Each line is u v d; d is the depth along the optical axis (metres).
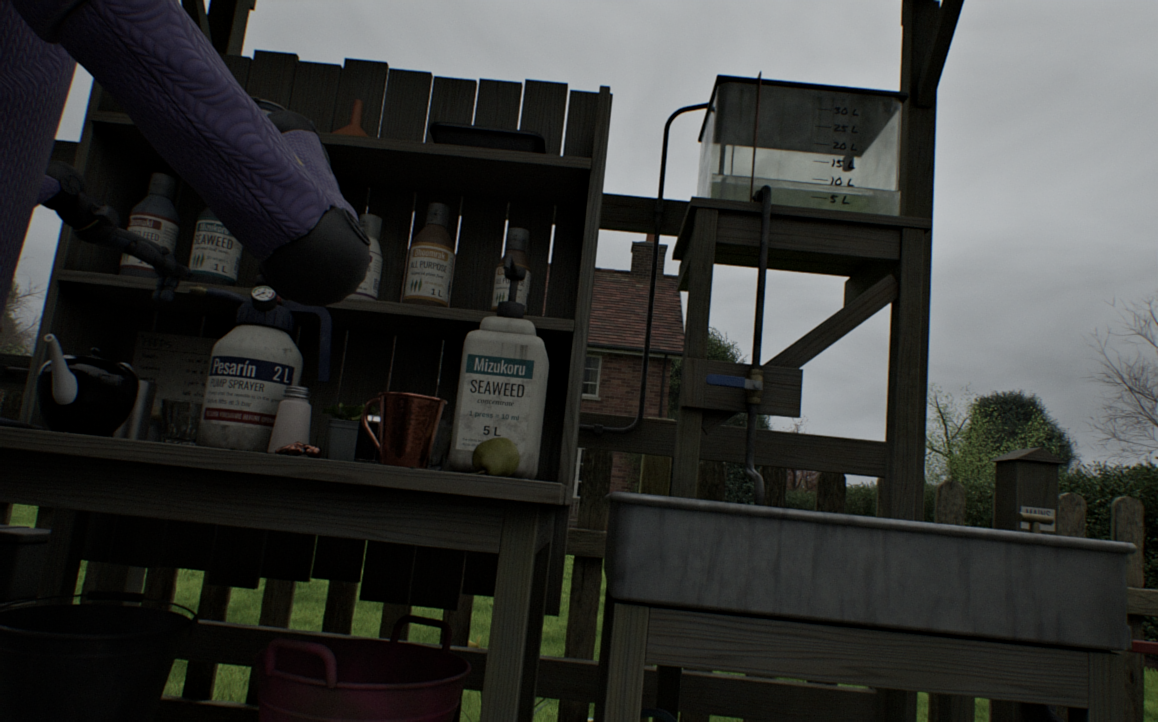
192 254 1.510
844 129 1.720
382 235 1.674
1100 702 0.973
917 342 1.593
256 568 1.563
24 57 0.620
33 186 0.632
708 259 1.620
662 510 1.002
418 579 1.560
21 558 1.756
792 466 1.918
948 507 2.066
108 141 1.555
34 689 1.131
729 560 0.992
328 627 2.015
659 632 0.986
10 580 1.734
